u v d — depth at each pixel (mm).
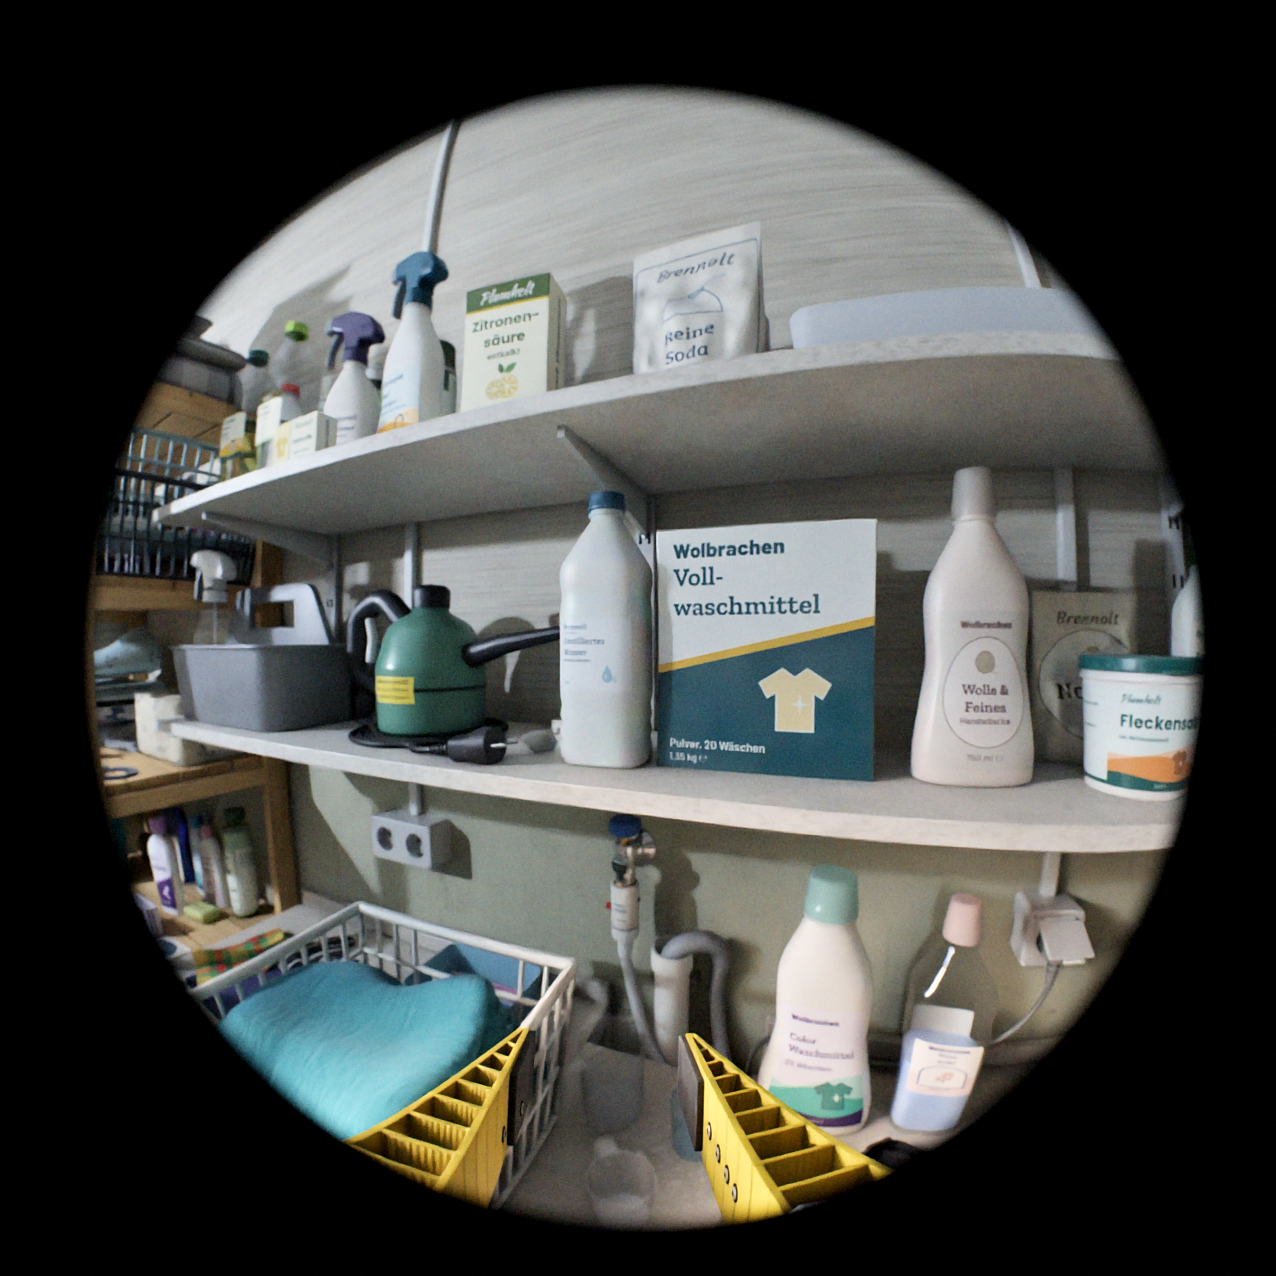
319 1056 345
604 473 500
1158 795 294
